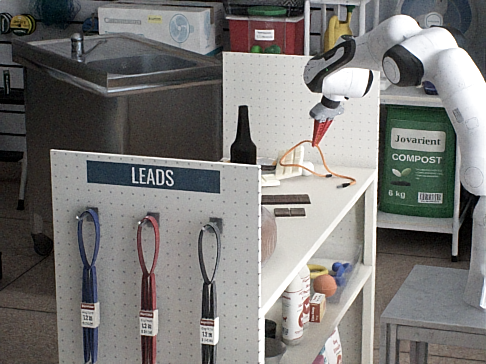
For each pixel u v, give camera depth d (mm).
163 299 3044
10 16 6490
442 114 5558
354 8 6038
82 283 3047
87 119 5016
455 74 3264
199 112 4978
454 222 5524
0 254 5319
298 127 4138
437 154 5579
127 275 3054
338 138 4111
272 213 3674
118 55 5205
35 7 6329
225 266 2979
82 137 5074
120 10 5856
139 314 3009
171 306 3043
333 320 3731
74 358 3149
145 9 5824
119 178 2997
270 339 3493
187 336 3051
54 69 5092
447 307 3337
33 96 5391
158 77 4851
